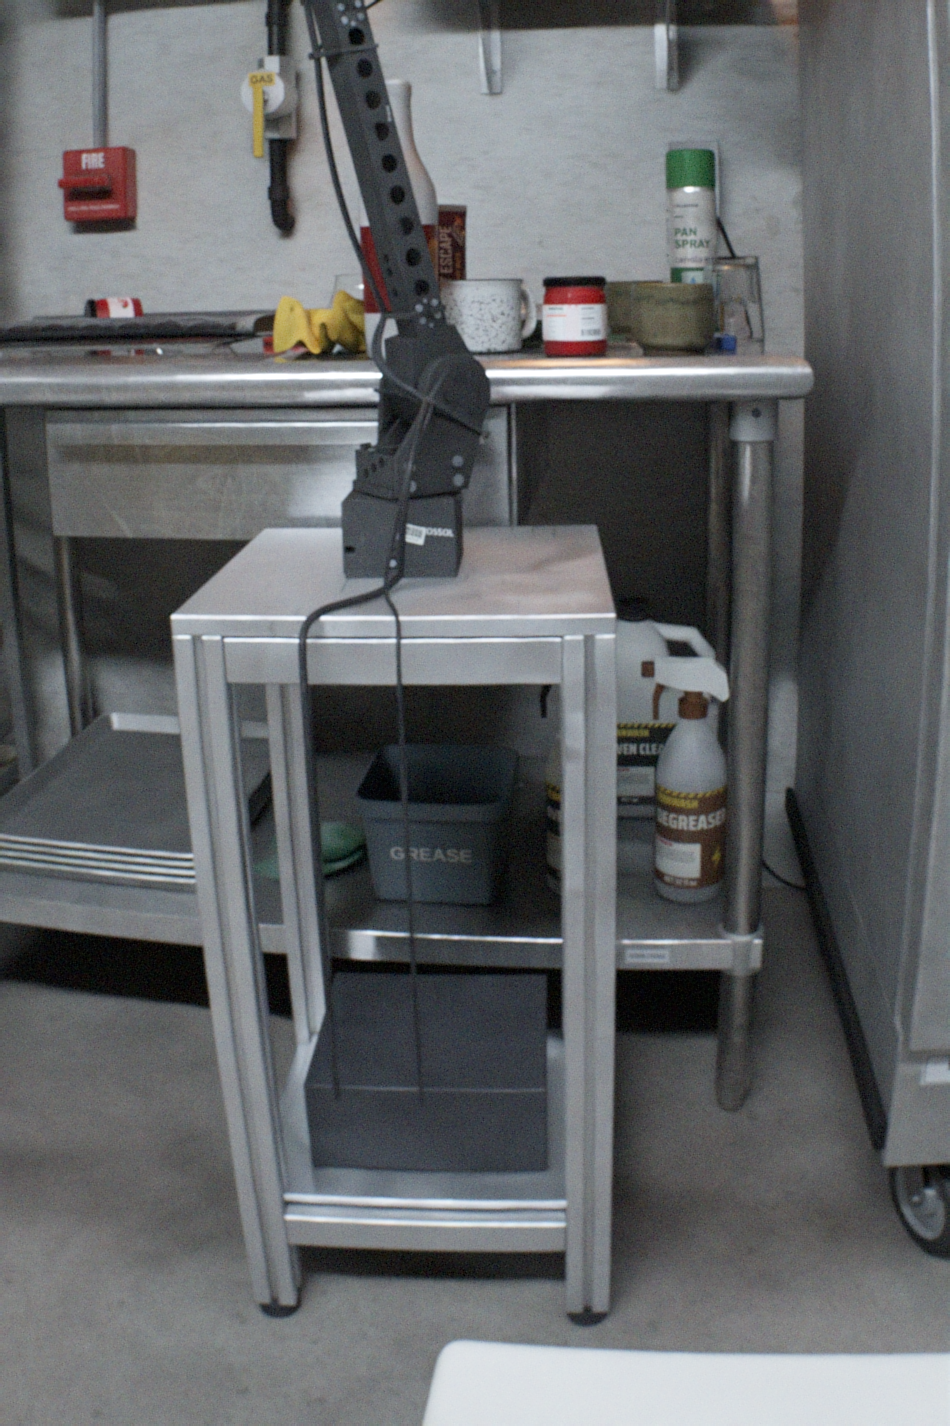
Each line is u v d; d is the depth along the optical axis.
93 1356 0.912
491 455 1.238
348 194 1.814
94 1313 0.963
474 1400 0.189
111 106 1.837
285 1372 0.908
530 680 0.904
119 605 1.914
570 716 0.904
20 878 1.391
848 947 1.232
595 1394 0.190
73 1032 1.445
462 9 1.771
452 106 1.787
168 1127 1.262
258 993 0.948
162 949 1.677
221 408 1.263
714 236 1.522
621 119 1.765
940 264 0.924
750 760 1.241
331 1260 1.057
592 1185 0.954
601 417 1.809
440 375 1.032
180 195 1.839
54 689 1.941
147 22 1.818
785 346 1.773
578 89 1.767
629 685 1.568
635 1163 1.209
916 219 0.980
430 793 1.507
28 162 1.858
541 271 1.797
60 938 1.689
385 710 1.886
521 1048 1.072
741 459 1.218
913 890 0.974
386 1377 0.906
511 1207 0.972
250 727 1.812
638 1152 1.228
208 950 0.931
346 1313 0.984
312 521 1.263
